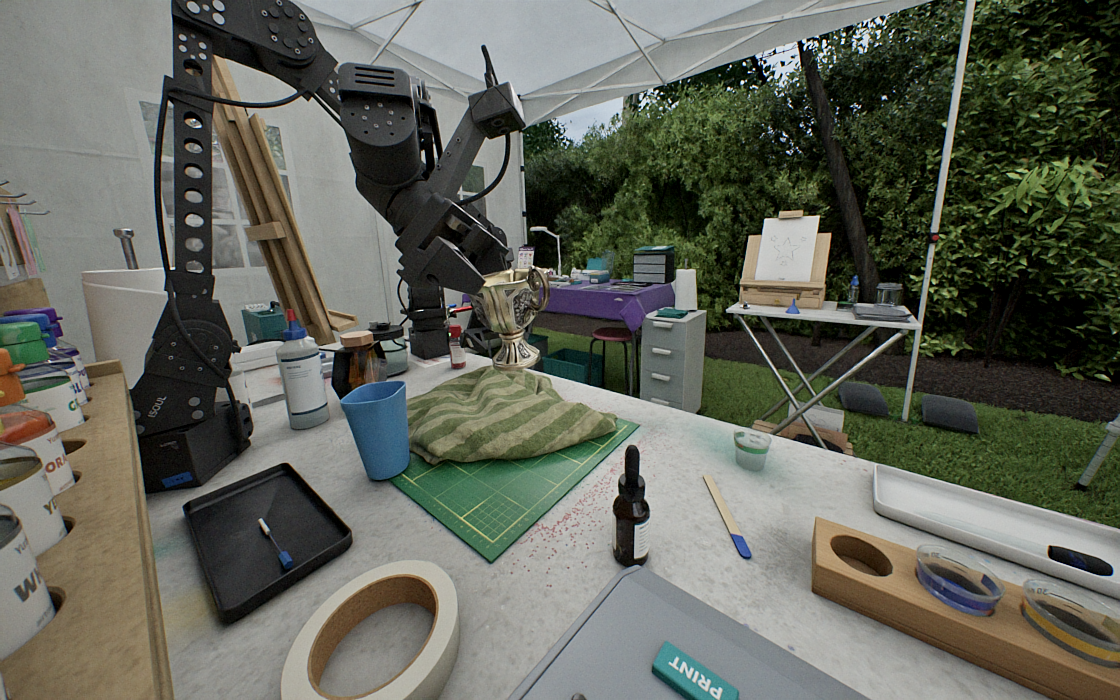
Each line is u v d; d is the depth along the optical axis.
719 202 3.978
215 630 0.266
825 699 0.129
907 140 3.153
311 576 0.308
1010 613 0.236
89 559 0.140
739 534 0.336
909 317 1.221
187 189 0.441
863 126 3.336
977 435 1.908
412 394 0.686
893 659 0.236
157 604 0.150
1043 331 2.972
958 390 2.504
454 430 0.466
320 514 0.377
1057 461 1.705
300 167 2.126
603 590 0.168
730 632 0.156
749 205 3.785
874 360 3.151
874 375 2.816
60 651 0.108
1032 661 0.216
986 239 2.702
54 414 0.243
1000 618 0.233
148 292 0.581
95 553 0.143
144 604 0.121
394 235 2.614
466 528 0.352
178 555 0.333
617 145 4.423
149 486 0.419
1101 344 2.554
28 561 0.116
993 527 0.337
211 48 0.420
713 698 0.122
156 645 0.133
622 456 0.469
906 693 0.219
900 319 1.229
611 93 2.846
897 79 3.267
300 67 0.477
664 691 0.126
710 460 0.455
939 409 2.034
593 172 5.298
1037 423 2.057
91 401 0.293
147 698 0.096
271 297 2.084
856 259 3.329
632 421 0.559
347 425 0.572
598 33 2.591
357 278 2.448
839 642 0.247
